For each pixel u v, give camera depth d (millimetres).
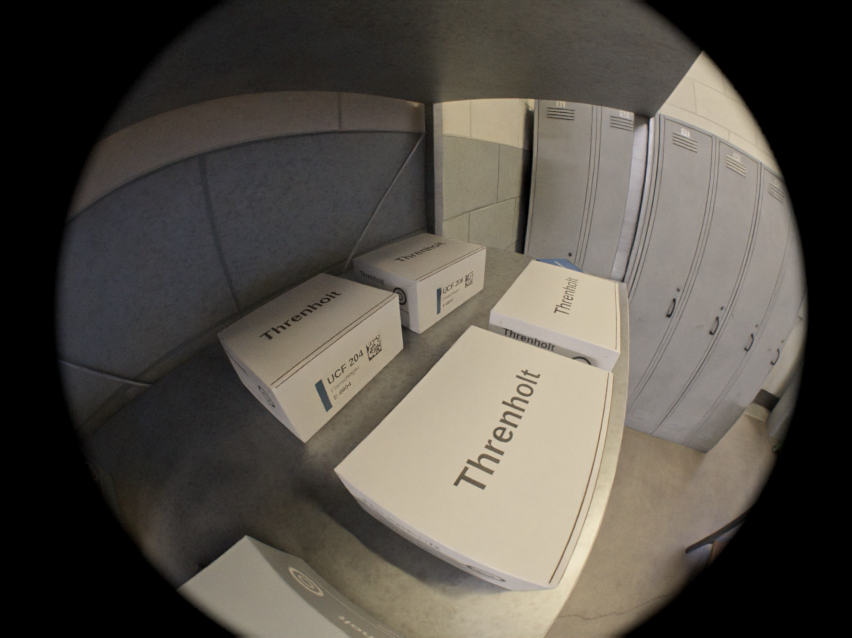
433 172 587
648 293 1039
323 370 200
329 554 120
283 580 61
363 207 506
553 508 94
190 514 112
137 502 90
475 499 103
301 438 192
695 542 524
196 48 65
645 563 601
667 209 820
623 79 170
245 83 181
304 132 343
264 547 80
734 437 973
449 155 679
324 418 212
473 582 106
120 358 186
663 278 960
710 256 749
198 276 283
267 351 192
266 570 63
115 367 178
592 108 811
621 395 225
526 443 127
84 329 125
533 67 219
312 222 423
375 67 240
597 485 153
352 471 115
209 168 244
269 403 195
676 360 1042
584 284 281
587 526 127
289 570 76
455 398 156
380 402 238
